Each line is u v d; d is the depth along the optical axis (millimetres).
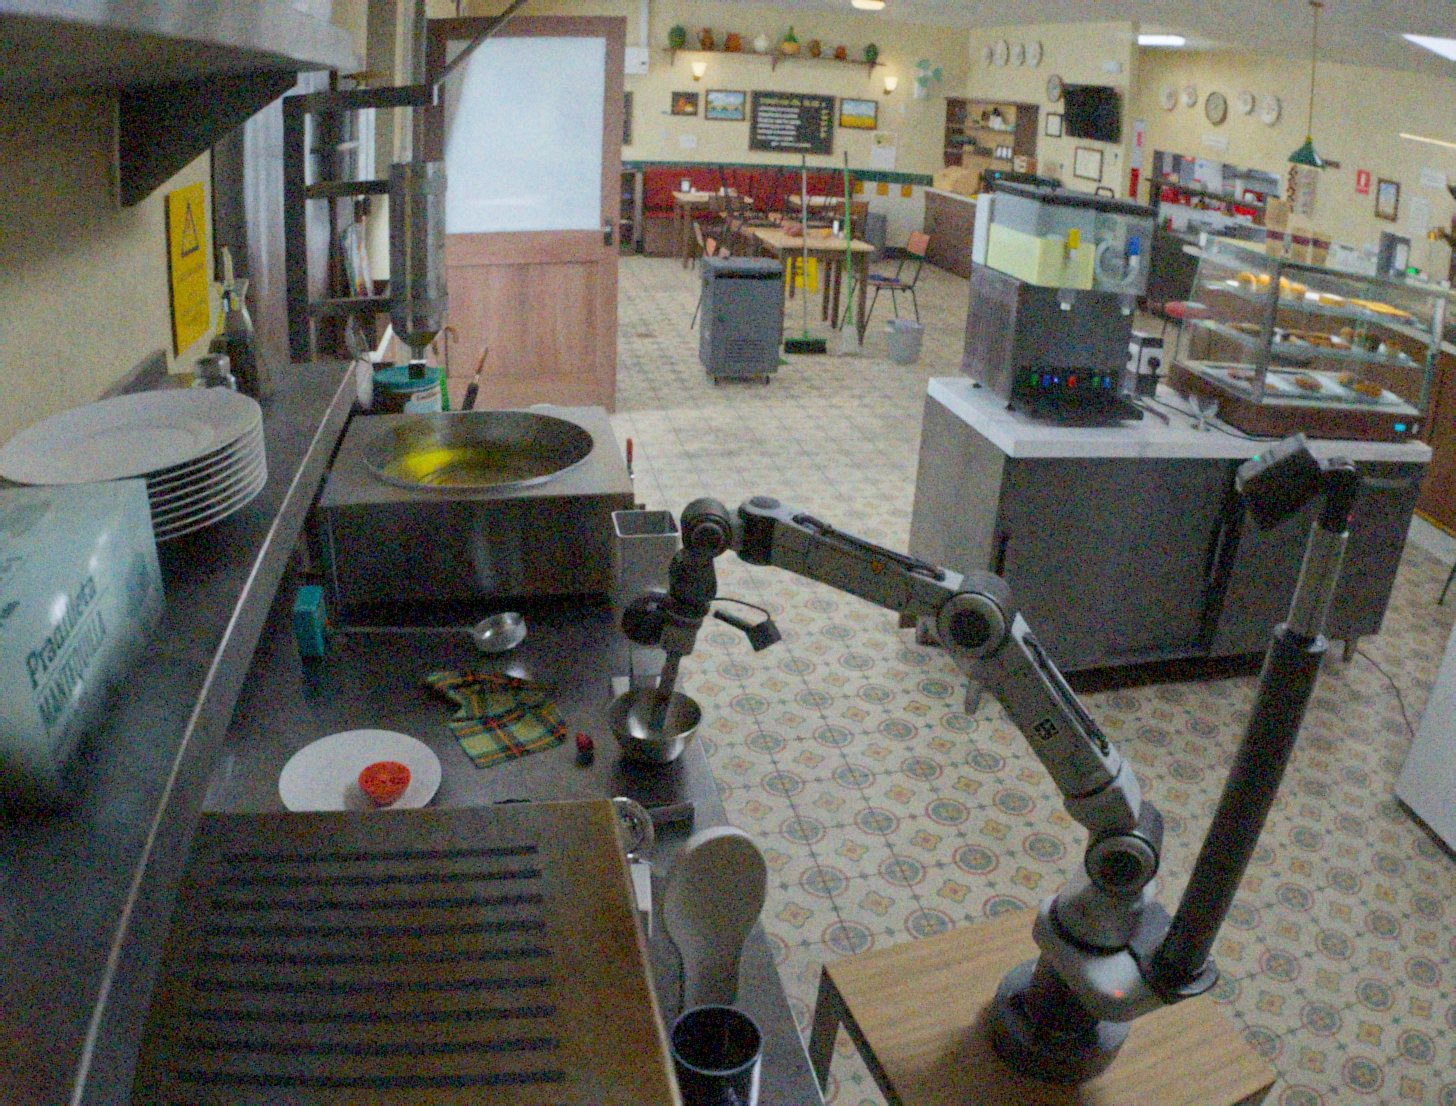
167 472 610
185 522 606
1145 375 3169
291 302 1597
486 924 602
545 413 1988
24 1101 244
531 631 1627
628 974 573
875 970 1189
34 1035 271
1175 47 8971
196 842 637
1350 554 3128
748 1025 834
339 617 1633
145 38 375
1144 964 938
